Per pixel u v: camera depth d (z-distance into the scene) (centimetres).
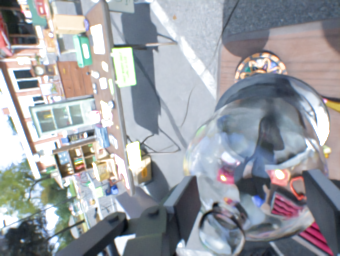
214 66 149.3
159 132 253.9
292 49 41.8
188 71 175.8
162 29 191.3
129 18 241.6
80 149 465.9
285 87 18.9
